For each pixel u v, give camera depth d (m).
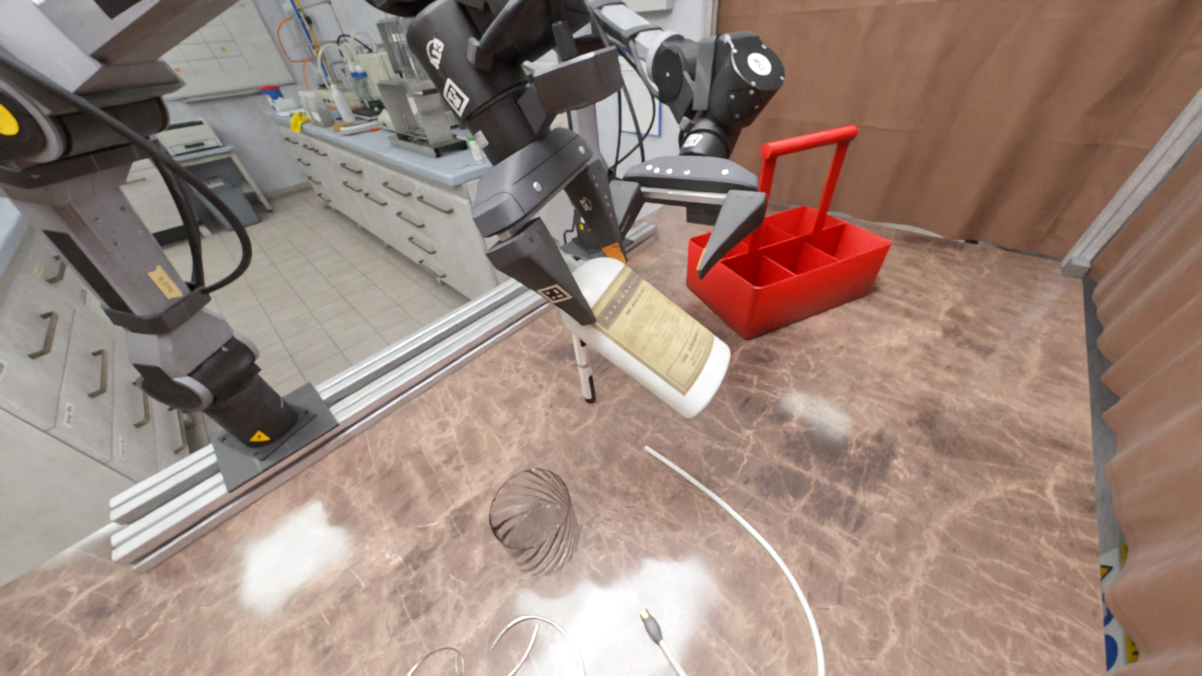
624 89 0.522
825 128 0.922
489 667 0.344
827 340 0.640
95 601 0.409
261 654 0.363
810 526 0.417
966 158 0.794
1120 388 0.514
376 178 2.080
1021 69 0.683
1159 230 0.581
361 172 2.197
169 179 0.338
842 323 0.671
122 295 0.339
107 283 0.330
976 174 0.787
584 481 0.476
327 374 1.915
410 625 0.373
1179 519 0.344
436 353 0.630
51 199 0.278
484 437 0.537
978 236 0.850
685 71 0.404
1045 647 0.328
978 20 0.687
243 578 0.416
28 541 0.973
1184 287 0.483
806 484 0.453
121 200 0.321
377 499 0.477
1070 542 0.388
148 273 0.348
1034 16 0.645
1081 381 0.540
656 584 0.385
